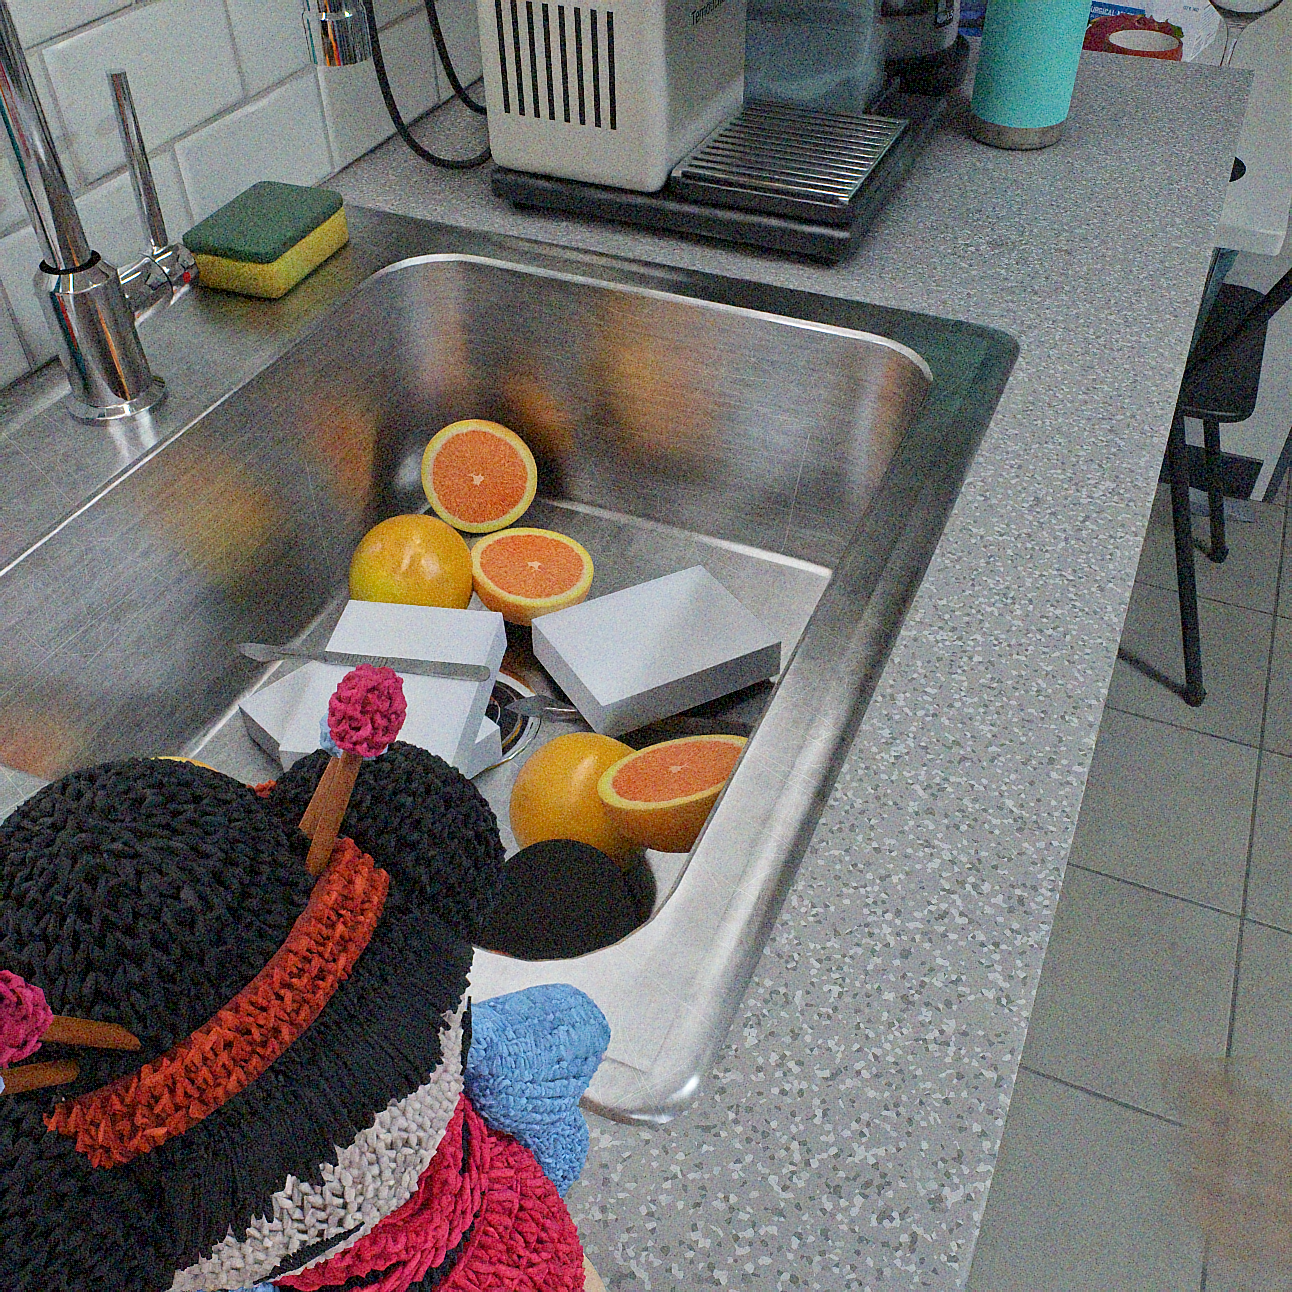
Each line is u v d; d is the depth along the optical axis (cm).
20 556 59.6
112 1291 15.3
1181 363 71.6
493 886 19.5
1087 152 94.2
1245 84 104.5
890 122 87.1
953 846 46.4
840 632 54.8
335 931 16.6
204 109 78.4
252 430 72.5
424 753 20.0
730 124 87.0
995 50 91.1
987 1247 122.8
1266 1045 138.4
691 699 73.9
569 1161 31.7
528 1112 26.0
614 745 63.4
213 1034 15.5
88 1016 15.4
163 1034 15.7
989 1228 124.1
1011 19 89.0
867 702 51.8
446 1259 23.5
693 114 83.2
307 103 87.2
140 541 66.4
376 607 74.4
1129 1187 127.0
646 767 60.4
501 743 73.5
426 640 72.3
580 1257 28.8
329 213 80.5
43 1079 15.2
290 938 16.5
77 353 65.0
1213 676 181.1
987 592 57.0
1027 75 90.8
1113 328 74.7
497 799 70.4
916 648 54.3
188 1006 15.8
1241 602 192.9
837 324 74.8
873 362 74.7
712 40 82.8
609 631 75.9
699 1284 35.2
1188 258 81.3
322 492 79.9
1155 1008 141.8
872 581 57.3
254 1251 16.9
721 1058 40.3
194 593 71.0
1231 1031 139.7
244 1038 15.6
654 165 80.6
